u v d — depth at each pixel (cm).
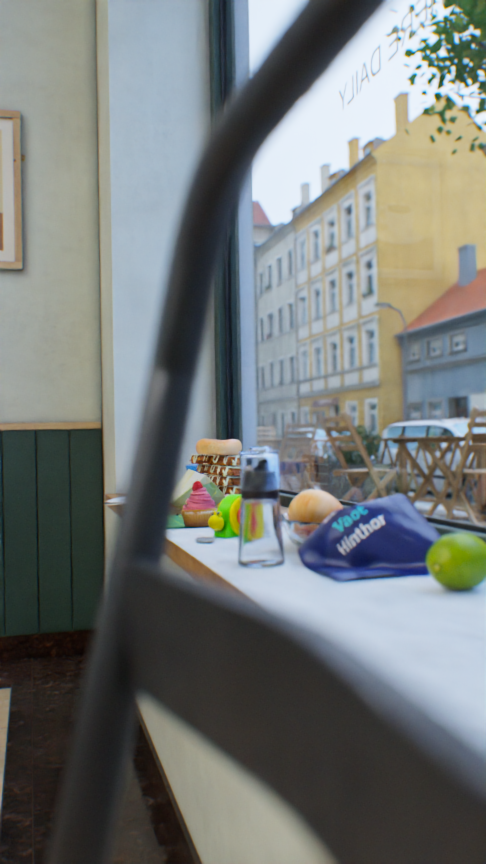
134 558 35.1
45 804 152.4
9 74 258.0
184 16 234.4
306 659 20.7
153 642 31.7
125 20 229.4
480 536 97.4
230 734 25.6
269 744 23.2
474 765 12.5
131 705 34.7
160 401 36.3
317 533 90.9
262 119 30.7
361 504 89.2
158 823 144.0
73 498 260.7
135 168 229.7
